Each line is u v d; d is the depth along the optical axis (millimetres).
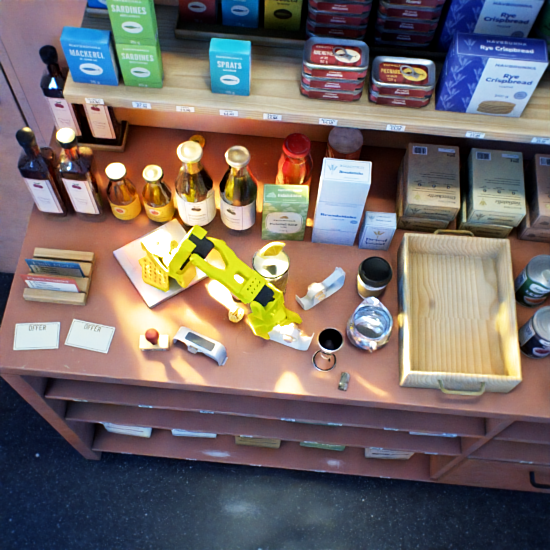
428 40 1293
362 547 2239
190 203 1485
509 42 1171
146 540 2231
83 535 2232
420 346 1498
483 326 1520
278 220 1519
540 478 2003
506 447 1864
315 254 1588
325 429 1871
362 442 1860
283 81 1301
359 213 1469
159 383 1471
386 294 1553
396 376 1478
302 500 2293
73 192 1495
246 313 1526
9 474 2301
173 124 1706
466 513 2290
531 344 1469
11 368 1466
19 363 1468
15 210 2157
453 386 1449
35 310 1516
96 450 2200
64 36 1195
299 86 1297
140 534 2237
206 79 1298
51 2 1390
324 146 1707
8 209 2156
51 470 2310
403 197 1576
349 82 1237
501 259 1543
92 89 1282
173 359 1480
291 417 1669
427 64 1256
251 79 1301
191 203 1485
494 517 2287
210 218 1565
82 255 1549
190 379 1464
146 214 1618
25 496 2275
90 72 1258
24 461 2319
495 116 1281
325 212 1478
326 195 1419
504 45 1168
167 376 1465
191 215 1531
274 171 1674
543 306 1552
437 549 2243
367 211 1516
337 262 1582
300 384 1466
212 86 1269
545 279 1465
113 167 1472
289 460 2190
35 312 1514
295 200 1462
